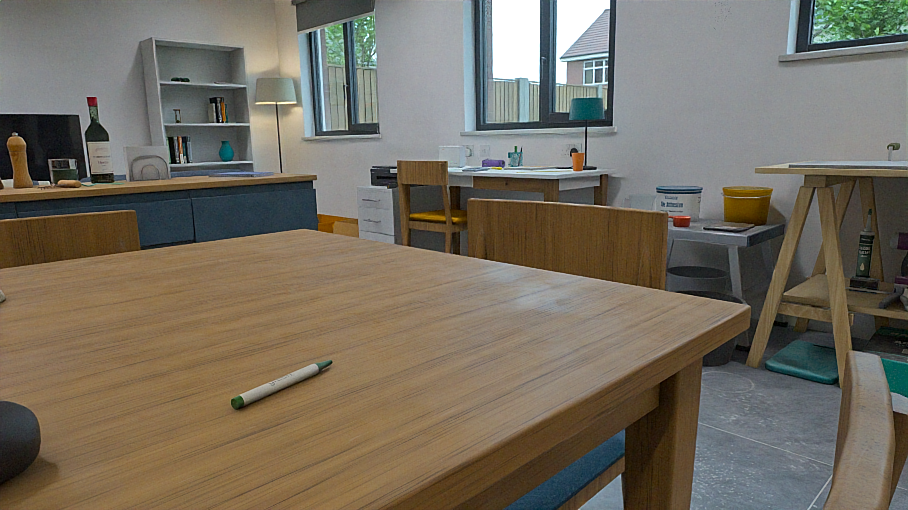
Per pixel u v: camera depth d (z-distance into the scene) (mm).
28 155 4432
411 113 4700
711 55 3019
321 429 379
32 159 4453
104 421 396
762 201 2772
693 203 2954
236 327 593
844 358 2175
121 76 5044
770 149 2889
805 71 2735
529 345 524
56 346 548
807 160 2783
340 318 616
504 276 788
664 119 3243
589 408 425
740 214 2807
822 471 1665
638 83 3319
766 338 2366
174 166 5408
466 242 4476
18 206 1753
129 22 5036
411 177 3711
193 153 5510
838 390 2183
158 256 982
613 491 1592
